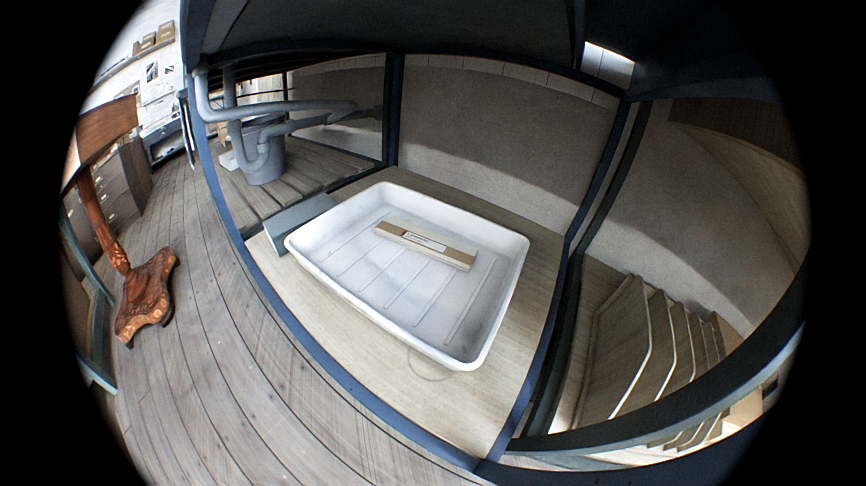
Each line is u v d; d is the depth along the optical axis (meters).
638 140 0.397
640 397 0.208
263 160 0.560
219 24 0.092
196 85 0.182
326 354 0.340
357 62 0.817
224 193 0.669
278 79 1.245
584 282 0.553
